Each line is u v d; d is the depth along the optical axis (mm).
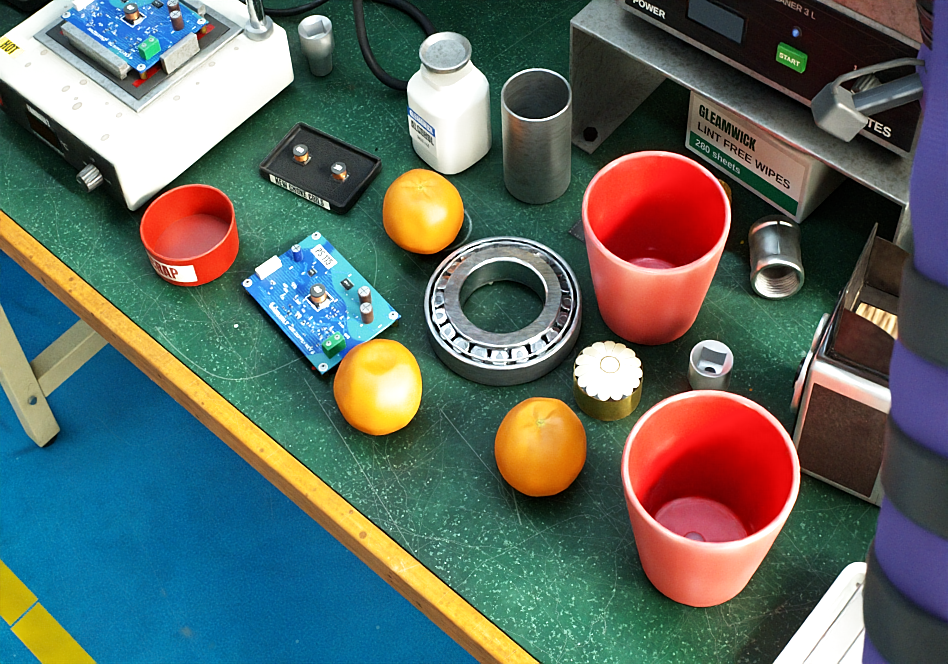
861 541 857
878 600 298
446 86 1019
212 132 1085
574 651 823
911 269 291
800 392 858
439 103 1025
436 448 919
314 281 1002
